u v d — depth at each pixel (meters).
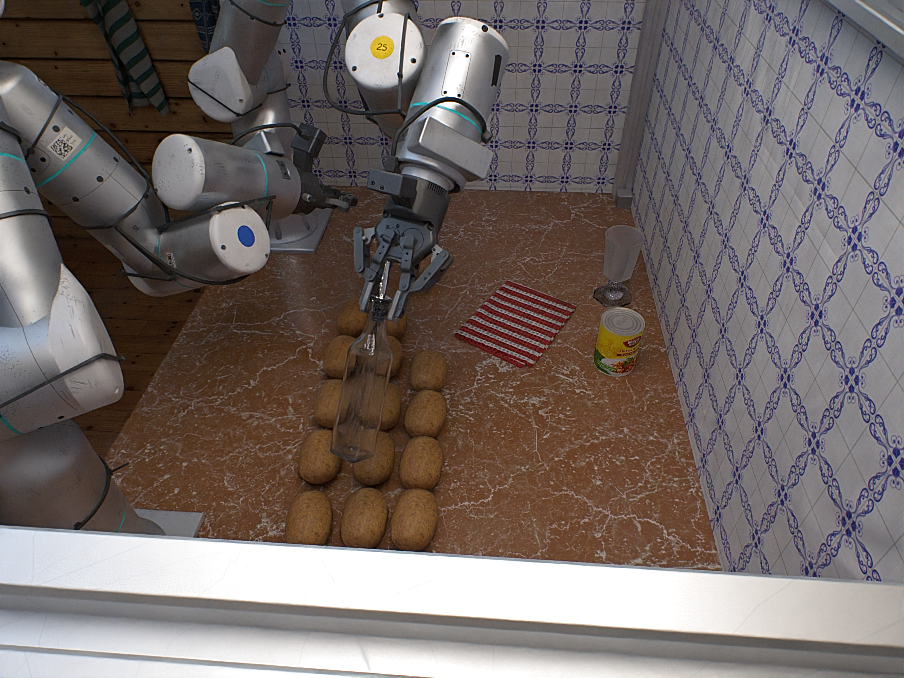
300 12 1.395
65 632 0.130
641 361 1.174
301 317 1.278
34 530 0.137
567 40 1.392
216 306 1.307
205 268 0.849
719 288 0.927
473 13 1.370
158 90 2.377
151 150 2.613
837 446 0.595
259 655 0.126
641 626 0.121
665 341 1.207
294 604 0.125
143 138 2.579
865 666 0.121
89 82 2.435
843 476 0.583
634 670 0.123
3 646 0.120
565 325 1.251
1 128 0.623
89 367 0.607
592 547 0.896
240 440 1.046
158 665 0.116
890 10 0.491
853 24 0.599
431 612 0.123
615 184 1.588
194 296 2.615
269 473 0.996
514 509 0.943
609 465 1.001
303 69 1.479
